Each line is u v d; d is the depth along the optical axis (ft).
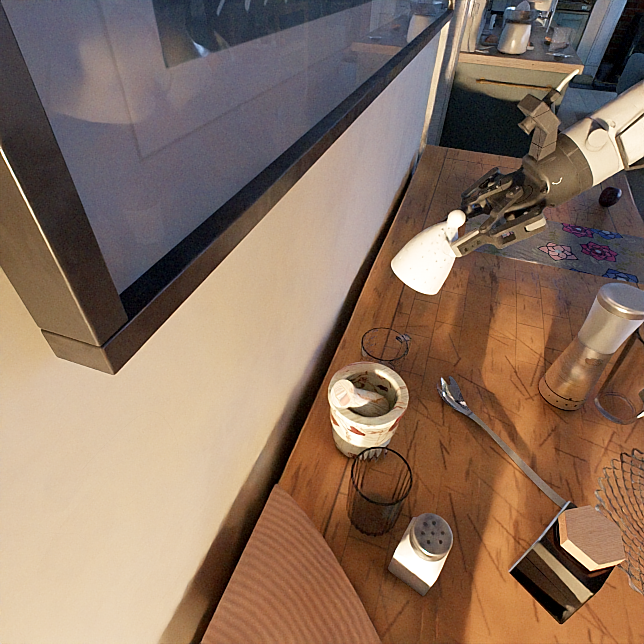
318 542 1.386
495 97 7.126
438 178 4.063
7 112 0.332
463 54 6.882
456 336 2.399
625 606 1.431
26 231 0.395
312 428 1.914
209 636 1.151
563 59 6.790
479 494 1.708
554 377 1.995
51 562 0.674
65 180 0.397
